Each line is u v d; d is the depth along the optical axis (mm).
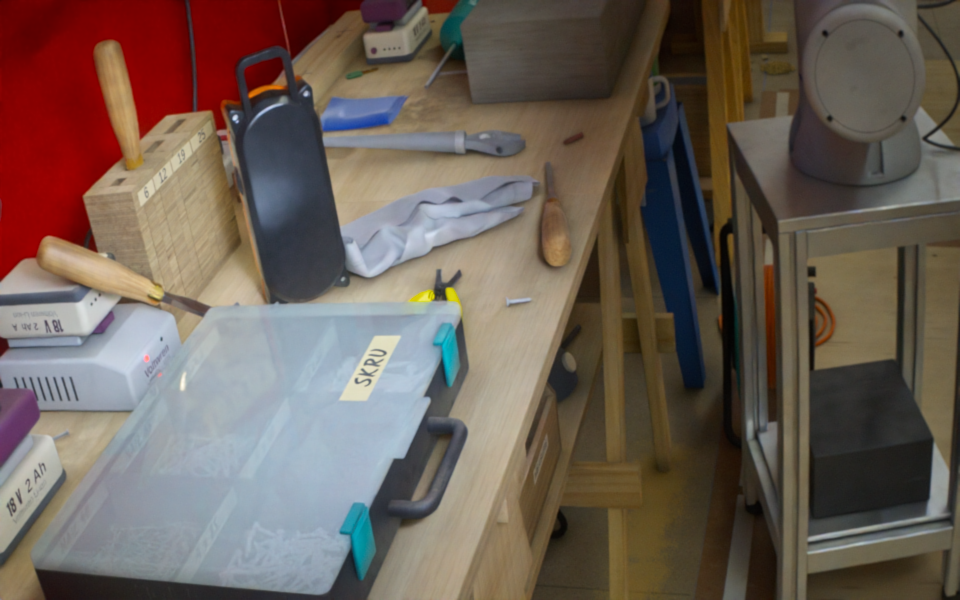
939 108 3193
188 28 1652
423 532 939
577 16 1497
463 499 959
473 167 1449
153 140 1314
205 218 1346
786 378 1617
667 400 2395
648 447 2293
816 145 1557
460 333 1071
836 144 1534
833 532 1759
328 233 1238
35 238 1384
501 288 1204
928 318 2405
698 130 2799
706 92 2743
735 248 1861
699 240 2631
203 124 1332
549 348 1102
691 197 2574
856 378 1860
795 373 1620
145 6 1570
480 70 1583
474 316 1173
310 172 1205
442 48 1831
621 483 1754
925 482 1741
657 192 2270
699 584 1975
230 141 1199
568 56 1528
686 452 2254
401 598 887
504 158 1451
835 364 2356
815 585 1906
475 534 923
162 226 1265
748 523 2060
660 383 2098
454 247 1295
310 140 1191
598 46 1505
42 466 1073
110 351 1173
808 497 1812
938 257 2581
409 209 1334
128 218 1226
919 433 1718
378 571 909
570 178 1369
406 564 915
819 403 1833
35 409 1067
